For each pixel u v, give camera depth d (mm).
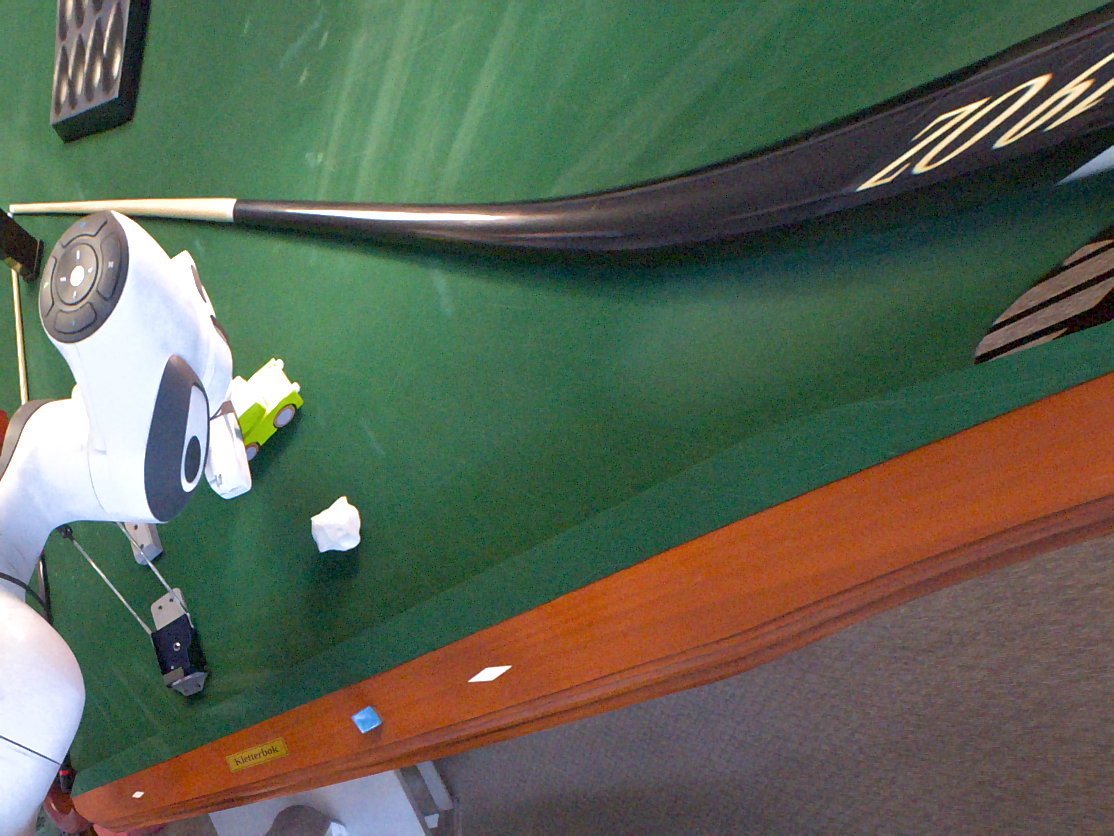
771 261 199
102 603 725
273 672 502
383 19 287
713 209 196
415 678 353
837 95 192
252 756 504
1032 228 175
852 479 176
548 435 268
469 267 275
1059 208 173
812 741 530
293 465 428
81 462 258
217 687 572
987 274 177
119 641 710
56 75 515
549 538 284
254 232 388
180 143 423
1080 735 455
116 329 185
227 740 529
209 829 1616
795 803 548
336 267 342
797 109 196
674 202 201
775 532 188
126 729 744
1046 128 165
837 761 521
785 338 197
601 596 245
